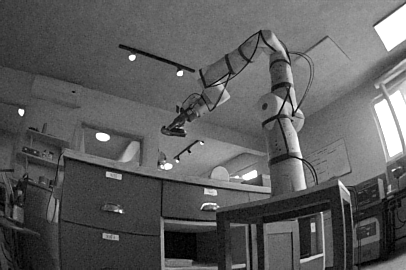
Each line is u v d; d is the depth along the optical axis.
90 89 3.024
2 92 2.050
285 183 0.746
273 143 0.831
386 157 2.469
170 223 0.919
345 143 3.112
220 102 1.234
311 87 3.166
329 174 3.242
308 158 3.682
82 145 3.120
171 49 2.528
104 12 1.922
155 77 2.947
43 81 2.396
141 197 0.861
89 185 0.759
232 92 3.295
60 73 2.627
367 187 2.261
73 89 2.653
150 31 2.259
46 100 2.534
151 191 0.895
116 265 0.683
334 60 2.571
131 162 0.999
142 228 0.808
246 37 2.393
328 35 2.253
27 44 1.967
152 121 3.431
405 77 2.214
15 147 2.027
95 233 0.696
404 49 2.106
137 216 0.819
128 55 2.547
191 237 1.418
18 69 2.306
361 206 2.222
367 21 1.911
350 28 2.085
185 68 2.788
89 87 2.993
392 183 2.223
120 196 0.814
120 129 3.071
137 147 3.775
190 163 5.699
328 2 1.823
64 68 2.558
